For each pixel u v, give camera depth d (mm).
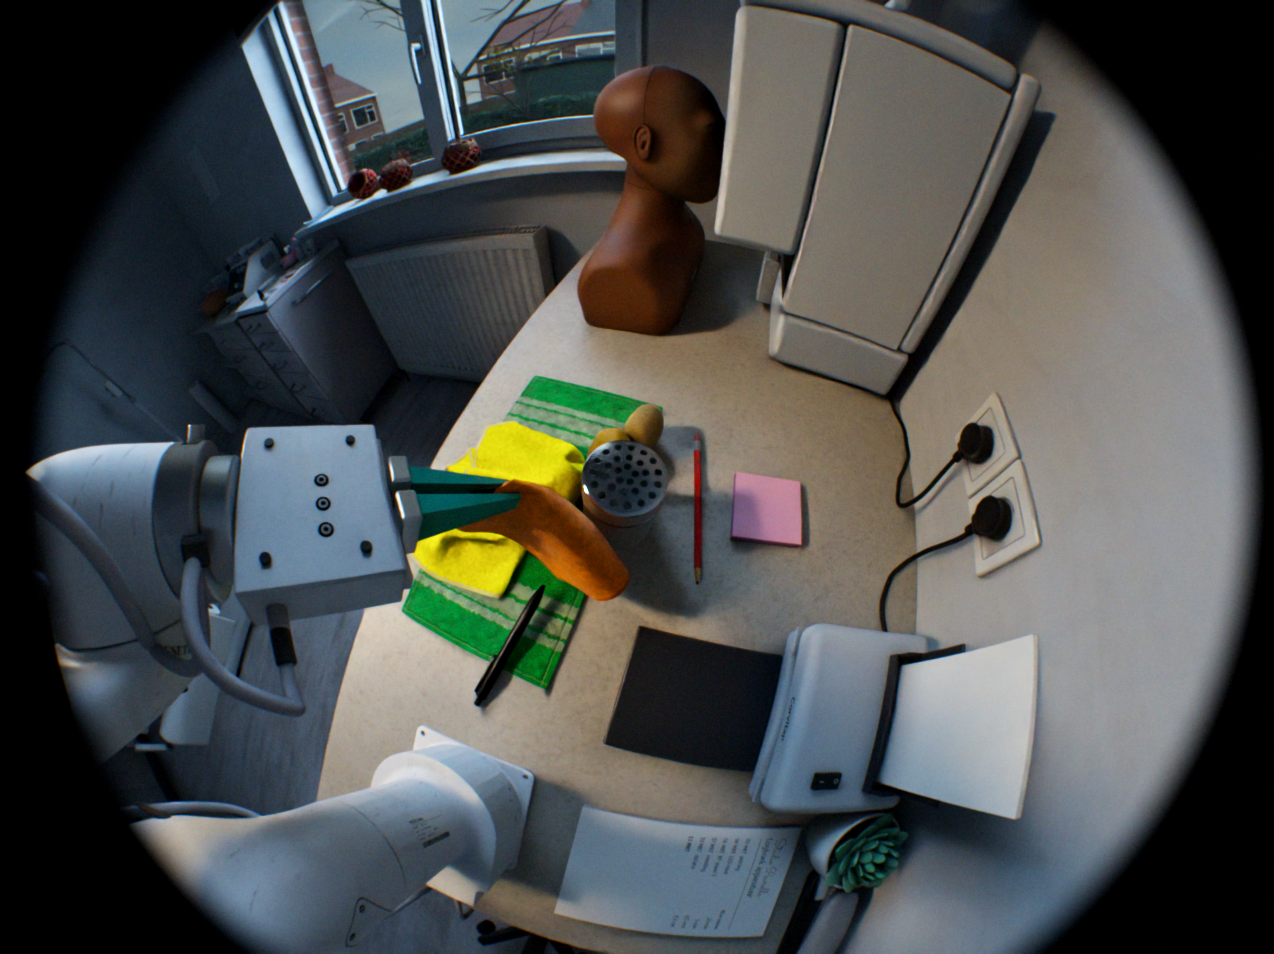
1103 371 107
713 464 421
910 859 138
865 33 98
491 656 310
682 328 542
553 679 306
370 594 131
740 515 380
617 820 230
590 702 297
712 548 373
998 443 236
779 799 192
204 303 747
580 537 263
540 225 787
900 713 203
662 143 333
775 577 357
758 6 110
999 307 231
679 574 360
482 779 213
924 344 408
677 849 213
